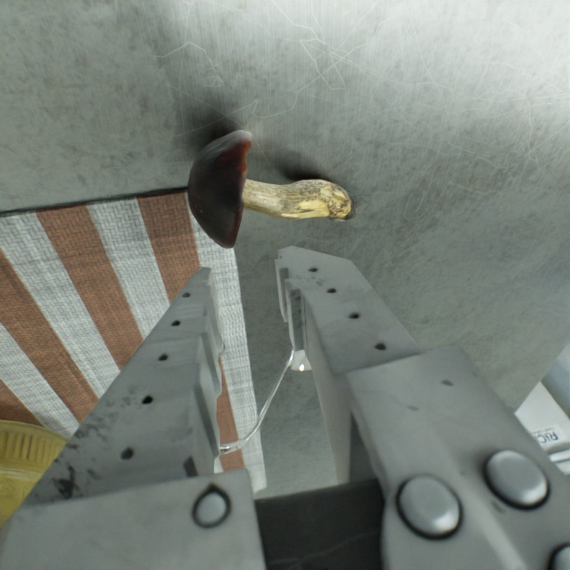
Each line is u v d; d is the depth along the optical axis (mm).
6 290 164
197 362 80
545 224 215
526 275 242
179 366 78
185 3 115
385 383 58
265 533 51
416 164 170
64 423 234
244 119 141
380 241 196
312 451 346
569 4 139
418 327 254
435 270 220
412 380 58
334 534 50
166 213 157
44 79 120
